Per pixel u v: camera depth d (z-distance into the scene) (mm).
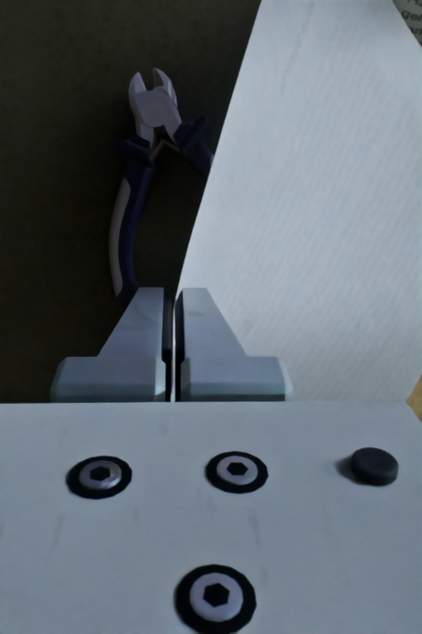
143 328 131
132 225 305
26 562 66
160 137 316
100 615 61
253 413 92
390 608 62
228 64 315
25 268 319
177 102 316
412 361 269
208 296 149
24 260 319
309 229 213
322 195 213
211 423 90
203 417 91
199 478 79
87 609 61
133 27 320
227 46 315
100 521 72
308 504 75
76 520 72
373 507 75
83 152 319
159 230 313
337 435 88
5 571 65
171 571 65
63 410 92
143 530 71
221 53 315
